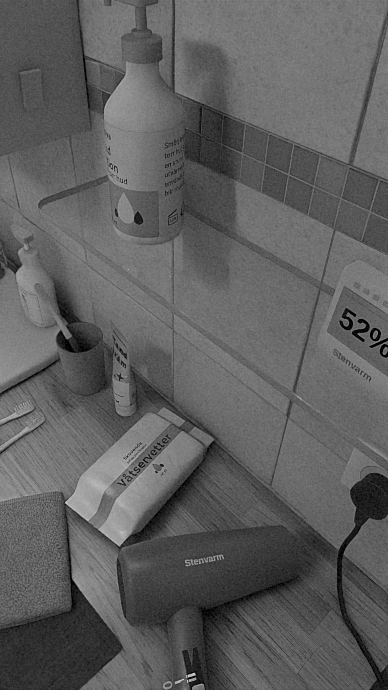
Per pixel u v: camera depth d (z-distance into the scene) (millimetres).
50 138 599
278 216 473
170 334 723
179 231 500
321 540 663
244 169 477
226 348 400
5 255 1085
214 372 684
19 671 548
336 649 573
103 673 550
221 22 420
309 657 566
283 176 447
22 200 885
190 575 548
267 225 488
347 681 551
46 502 666
